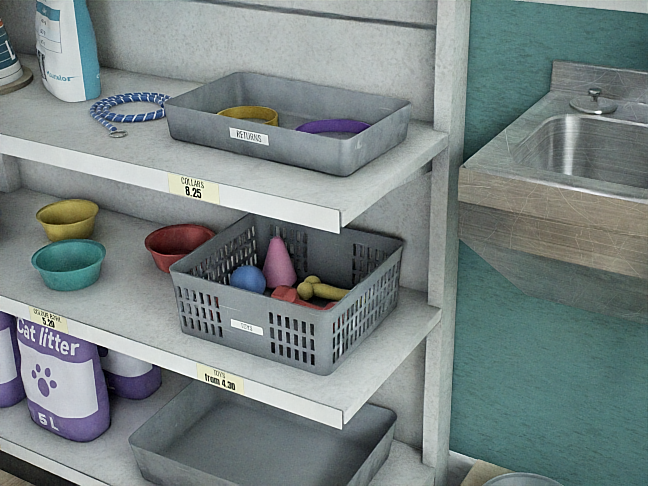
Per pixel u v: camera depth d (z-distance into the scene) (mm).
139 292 1714
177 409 1878
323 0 1567
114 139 1506
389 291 1602
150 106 1651
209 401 1970
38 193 2129
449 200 1559
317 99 1551
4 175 2117
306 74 1642
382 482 1765
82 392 1834
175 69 1789
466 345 1739
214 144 1450
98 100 1688
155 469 1740
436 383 1715
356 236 1655
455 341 1748
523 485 1644
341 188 1312
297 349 1467
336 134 1497
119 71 1849
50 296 1708
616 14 1368
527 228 1171
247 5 1646
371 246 1646
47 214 1940
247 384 1461
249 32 1668
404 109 1435
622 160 1339
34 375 1876
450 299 1666
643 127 1310
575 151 1366
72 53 1641
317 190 1308
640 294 1185
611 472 1685
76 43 1637
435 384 1717
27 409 1990
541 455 1750
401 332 1575
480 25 1481
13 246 1892
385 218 1676
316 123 1494
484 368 1738
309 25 1600
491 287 1661
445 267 1610
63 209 1964
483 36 1486
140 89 1741
